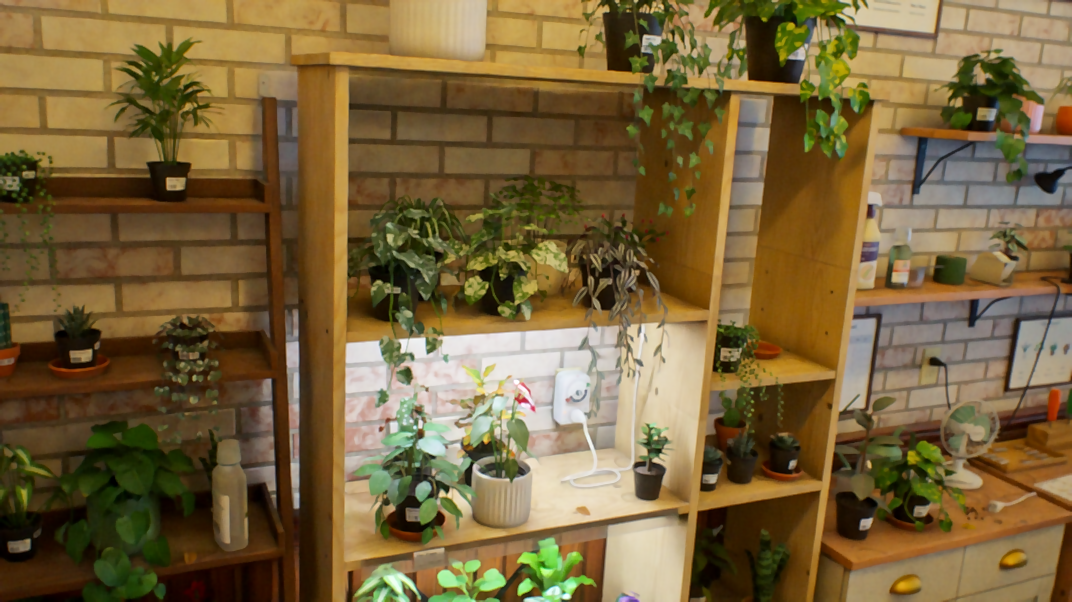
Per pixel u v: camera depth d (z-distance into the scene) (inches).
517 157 78.62
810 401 83.42
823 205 80.76
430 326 62.99
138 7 63.88
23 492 60.56
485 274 66.28
